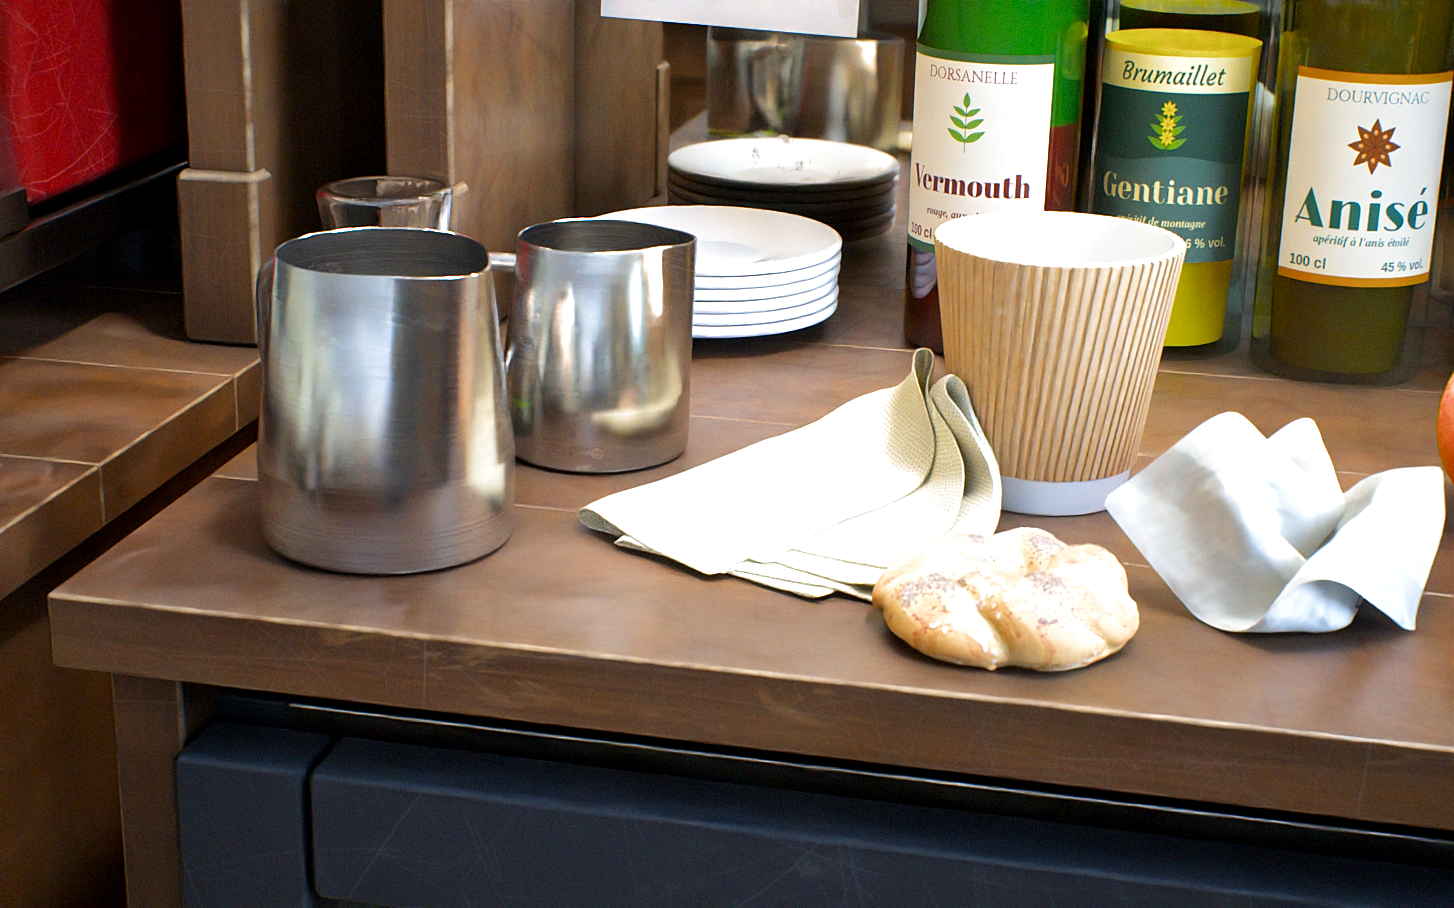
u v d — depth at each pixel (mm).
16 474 965
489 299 851
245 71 1120
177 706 871
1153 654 804
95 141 1148
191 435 1068
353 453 844
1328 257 1103
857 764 851
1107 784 766
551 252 958
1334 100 1081
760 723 789
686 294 981
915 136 1154
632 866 828
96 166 1151
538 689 804
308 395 846
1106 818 830
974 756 774
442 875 848
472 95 1129
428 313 833
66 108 1116
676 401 986
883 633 817
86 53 1131
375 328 834
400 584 854
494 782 842
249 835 862
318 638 818
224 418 1103
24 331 1180
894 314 1246
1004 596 783
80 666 845
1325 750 745
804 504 921
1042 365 910
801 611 836
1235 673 789
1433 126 1085
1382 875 787
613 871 831
